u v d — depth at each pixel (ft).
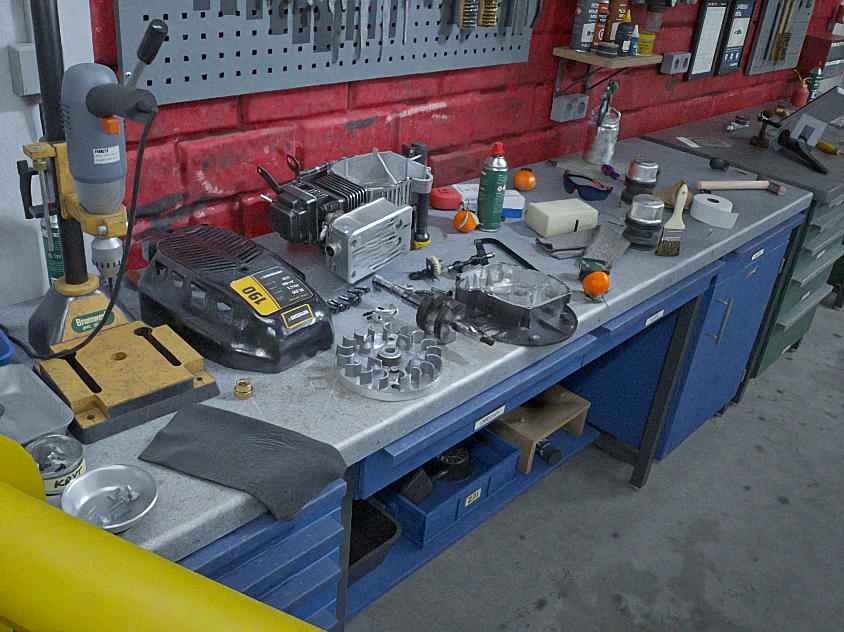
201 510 3.098
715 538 7.394
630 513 7.613
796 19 11.515
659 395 7.368
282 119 5.391
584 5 6.994
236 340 3.984
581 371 8.133
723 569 7.035
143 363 3.722
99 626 1.239
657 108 9.511
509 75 7.078
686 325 6.947
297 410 3.752
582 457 8.341
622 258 5.814
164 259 4.288
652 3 7.998
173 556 3.014
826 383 10.213
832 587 6.932
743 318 7.901
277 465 3.357
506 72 6.991
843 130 10.799
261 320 3.971
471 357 4.338
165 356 3.899
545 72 7.430
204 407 3.642
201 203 5.203
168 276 4.224
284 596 3.678
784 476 8.348
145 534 2.949
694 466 8.372
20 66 3.824
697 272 6.162
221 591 1.302
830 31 13.203
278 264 4.370
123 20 4.184
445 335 4.380
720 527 7.539
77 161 3.158
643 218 5.883
